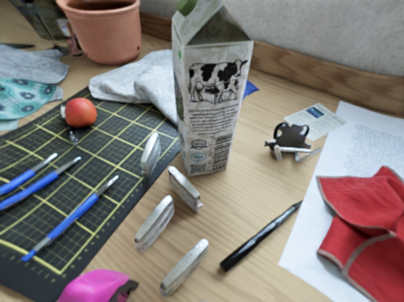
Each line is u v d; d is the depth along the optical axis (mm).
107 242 277
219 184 342
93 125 421
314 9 462
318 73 508
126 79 528
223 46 193
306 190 339
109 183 323
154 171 352
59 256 262
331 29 466
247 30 569
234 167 365
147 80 441
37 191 320
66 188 325
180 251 273
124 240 280
